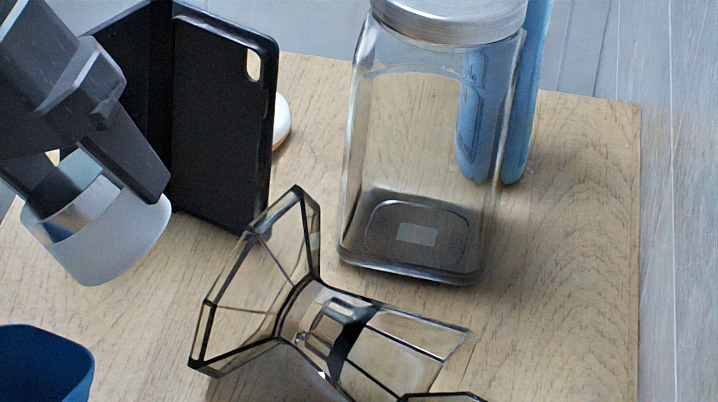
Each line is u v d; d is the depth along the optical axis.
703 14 1.050
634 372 1.108
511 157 1.245
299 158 1.268
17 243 1.158
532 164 1.289
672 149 1.116
